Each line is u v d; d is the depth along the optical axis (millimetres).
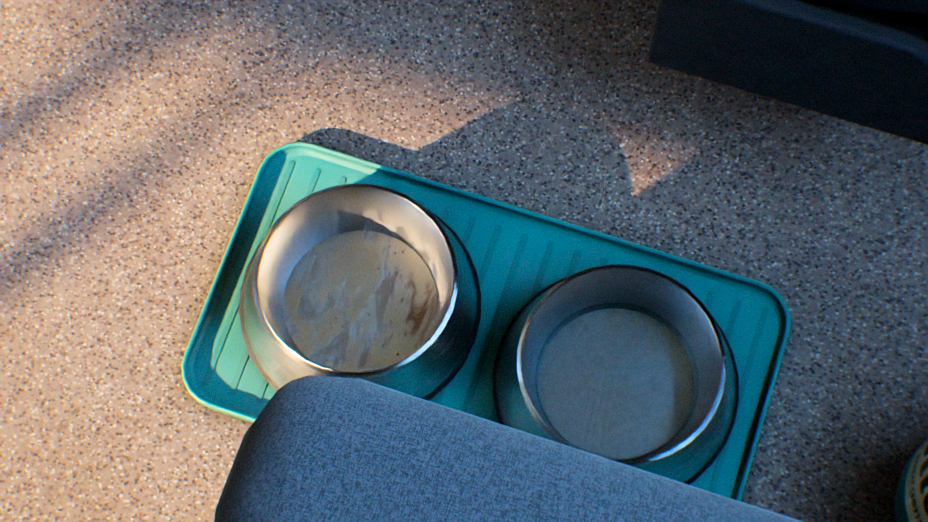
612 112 1371
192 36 1396
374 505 754
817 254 1331
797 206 1344
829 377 1300
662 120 1368
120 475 1283
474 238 1335
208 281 1330
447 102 1375
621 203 1346
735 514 761
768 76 1210
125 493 1279
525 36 1392
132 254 1338
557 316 1284
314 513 753
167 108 1376
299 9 1402
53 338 1317
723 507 763
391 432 768
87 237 1343
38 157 1364
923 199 1344
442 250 1278
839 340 1309
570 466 766
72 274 1333
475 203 1344
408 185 1350
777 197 1346
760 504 1271
